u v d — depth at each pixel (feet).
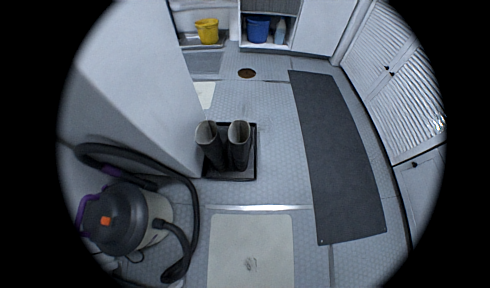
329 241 2.036
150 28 0.896
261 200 2.386
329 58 4.772
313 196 2.424
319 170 2.674
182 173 2.201
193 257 1.884
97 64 0.535
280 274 1.802
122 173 1.528
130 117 0.843
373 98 3.104
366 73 3.290
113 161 1.813
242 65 4.334
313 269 1.830
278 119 3.272
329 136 3.079
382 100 2.820
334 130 3.168
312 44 4.178
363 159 2.810
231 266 1.850
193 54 4.662
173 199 2.319
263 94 3.672
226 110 3.356
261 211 2.295
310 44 4.186
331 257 1.906
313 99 3.653
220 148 1.915
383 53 2.599
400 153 2.363
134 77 0.837
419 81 1.837
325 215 2.255
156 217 1.670
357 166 2.729
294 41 4.146
